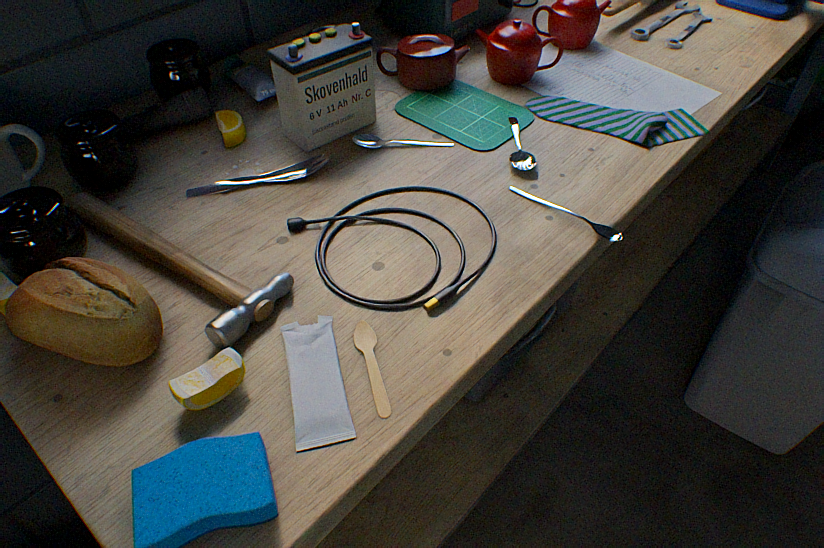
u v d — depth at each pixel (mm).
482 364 561
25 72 774
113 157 707
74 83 827
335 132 799
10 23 733
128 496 462
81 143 681
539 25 1063
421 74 871
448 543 1301
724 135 1981
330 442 491
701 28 1052
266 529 443
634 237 1629
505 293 609
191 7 902
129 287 531
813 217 1104
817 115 2432
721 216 2064
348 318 587
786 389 1282
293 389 523
